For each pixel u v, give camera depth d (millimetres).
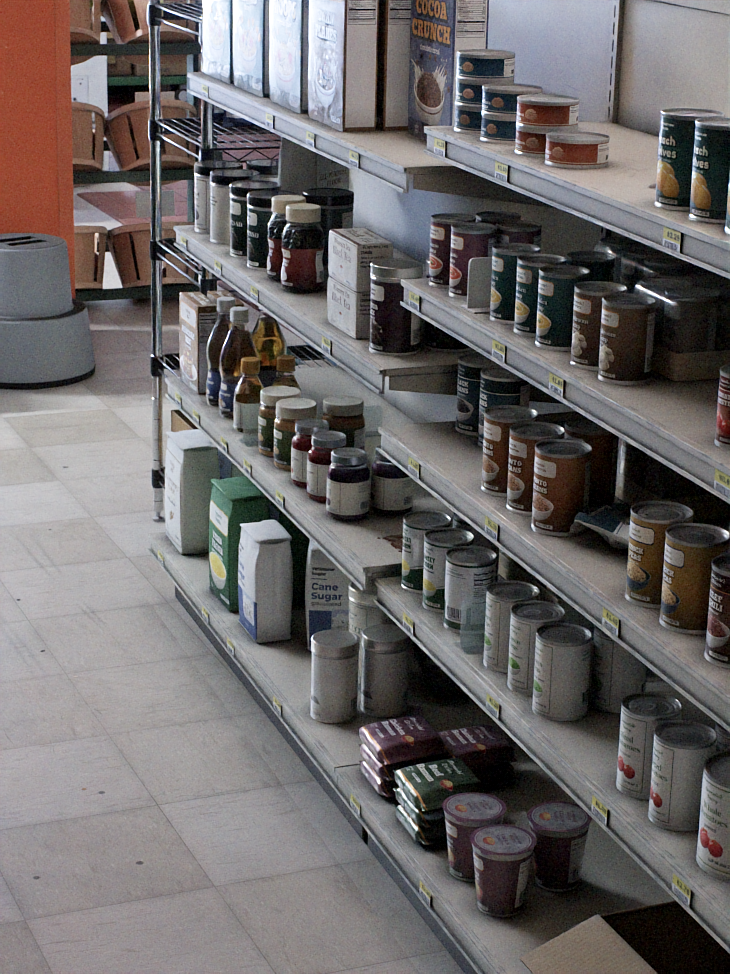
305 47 3612
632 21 3129
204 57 4172
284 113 3653
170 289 7194
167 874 3341
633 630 2475
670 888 2441
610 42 3184
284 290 3724
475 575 3061
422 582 3240
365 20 3402
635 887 3026
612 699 2823
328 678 3525
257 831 3489
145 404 5990
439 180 3148
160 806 3569
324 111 3526
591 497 2855
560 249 3431
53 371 6127
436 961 3105
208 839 3458
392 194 4135
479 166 2941
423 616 3153
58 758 3740
